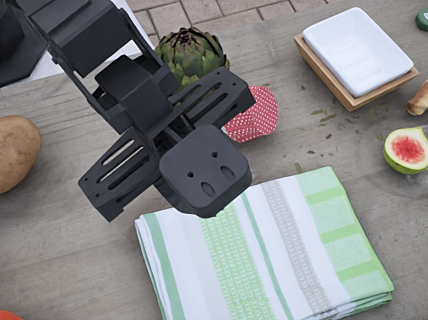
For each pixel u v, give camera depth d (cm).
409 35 81.2
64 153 72.1
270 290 62.0
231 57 79.4
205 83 49.4
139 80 41.1
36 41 97.9
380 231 66.8
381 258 65.2
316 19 82.7
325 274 62.8
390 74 71.5
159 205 68.5
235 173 38.4
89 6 39.9
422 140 69.1
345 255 63.7
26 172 67.3
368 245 64.0
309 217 65.6
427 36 81.1
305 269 63.1
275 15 193.7
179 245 64.3
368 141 72.7
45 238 66.6
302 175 68.6
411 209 68.1
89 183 47.5
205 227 65.6
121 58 43.9
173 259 63.1
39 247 66.1
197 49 67.5
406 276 64.2
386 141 69.1
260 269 63.0
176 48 67.4
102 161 48.7
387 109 75.0
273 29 81.9
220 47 71.7
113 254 65.6
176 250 63.9
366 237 64.8
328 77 73.0
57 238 66.6
